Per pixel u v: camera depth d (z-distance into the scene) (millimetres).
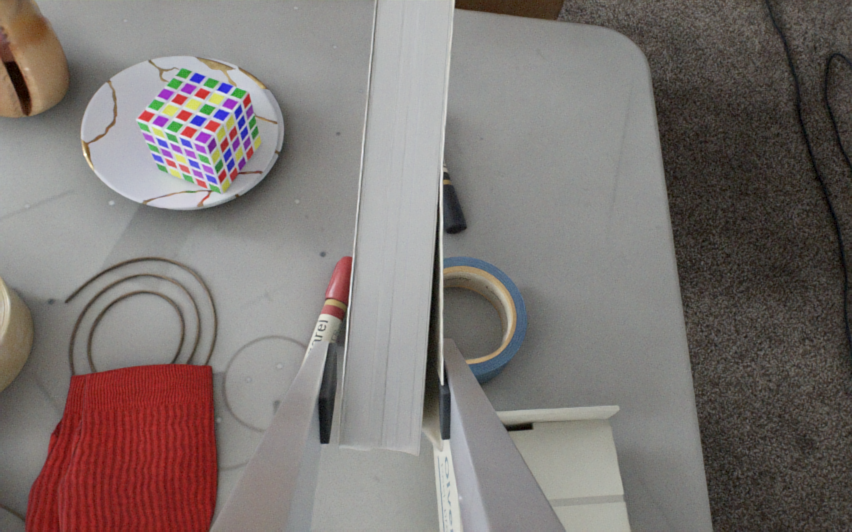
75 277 582
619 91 747
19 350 533
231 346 575
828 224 1639
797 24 1910
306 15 734
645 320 636
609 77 753
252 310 591
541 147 702
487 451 127
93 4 703
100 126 615
